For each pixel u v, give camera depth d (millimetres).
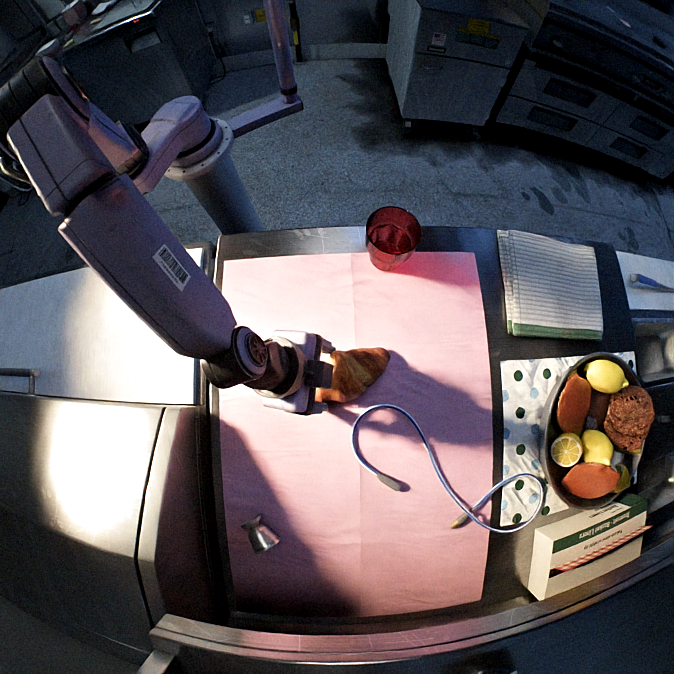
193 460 452
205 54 1498
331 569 436
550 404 441
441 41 924
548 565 362
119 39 924
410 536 440
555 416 460
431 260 517
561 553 360
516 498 441
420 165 1581
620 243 1464
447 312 501
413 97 1295
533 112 1318
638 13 702
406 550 436
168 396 497
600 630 156
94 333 523
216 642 191
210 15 1300
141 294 185
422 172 1571
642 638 144
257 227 838
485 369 482
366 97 1699
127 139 323
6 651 181
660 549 191
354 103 1690
